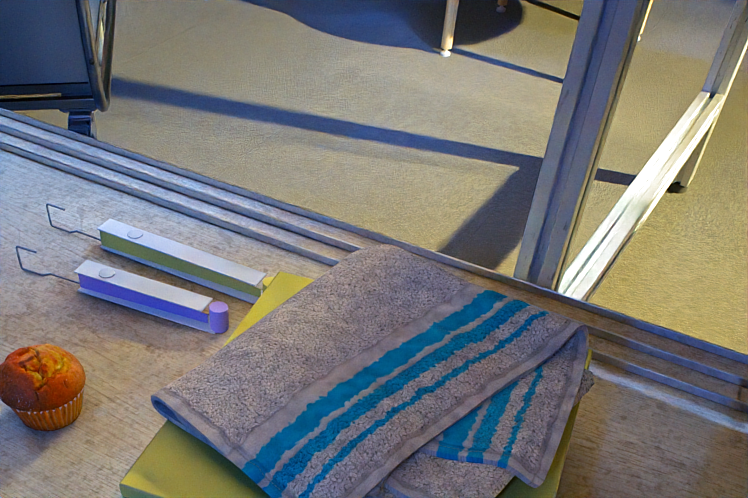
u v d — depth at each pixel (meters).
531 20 2.538
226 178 1.838
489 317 0.540
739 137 2.011
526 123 2.048
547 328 0.528
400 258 0.572
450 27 2.273
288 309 0.541
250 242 0.842
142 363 0.709
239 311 0.762
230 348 0.524
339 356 0.514
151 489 0.479
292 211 0.883
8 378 0.617
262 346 0.512
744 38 1.566
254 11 2.560
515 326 0.535
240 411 0.488
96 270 0.758
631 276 1.596
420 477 0.466
